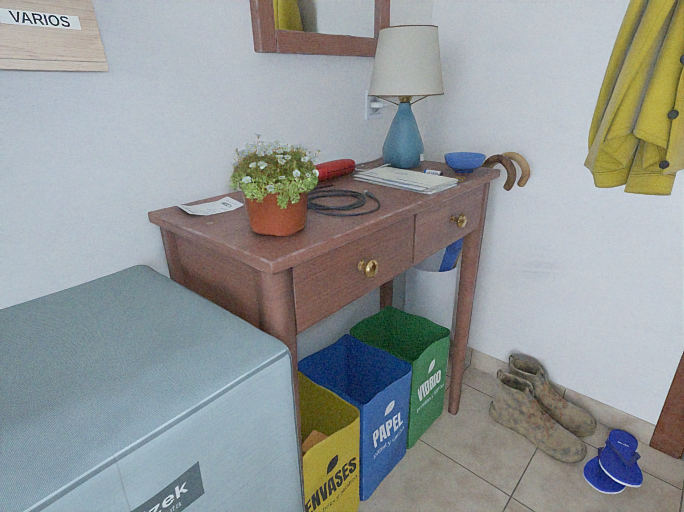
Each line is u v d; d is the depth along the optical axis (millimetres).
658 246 1121
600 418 1366
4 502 354
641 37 885
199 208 799
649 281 1159
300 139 1046
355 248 724
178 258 799
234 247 612
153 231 822
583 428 1309
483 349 1592
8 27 540
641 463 1239
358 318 1462
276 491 609
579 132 1158
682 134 903
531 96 1210
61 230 705
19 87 620
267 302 618
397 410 1134
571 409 1342
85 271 749
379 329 1431
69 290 706
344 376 1339
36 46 564
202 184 875
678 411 1208
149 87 750
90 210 729
